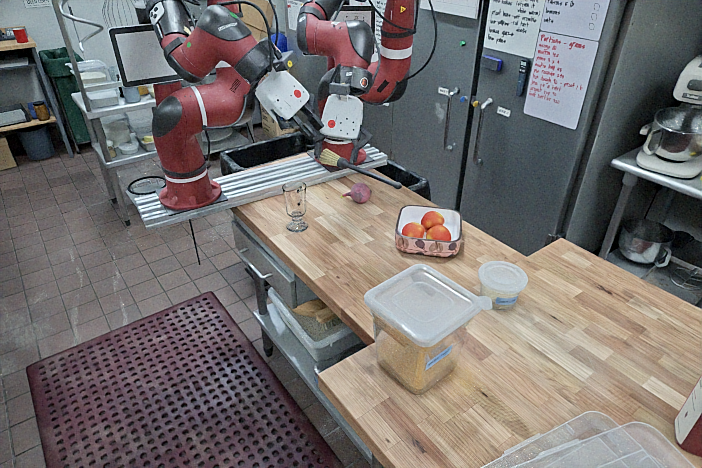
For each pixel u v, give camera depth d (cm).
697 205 269.2
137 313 251.5
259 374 217.9
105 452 185.0
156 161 406.9
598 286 128.5
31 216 333.1
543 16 203.9
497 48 227.5
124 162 300.9
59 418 197.5
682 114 208.3
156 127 141.3
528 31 211.7
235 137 420.6
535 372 104.5
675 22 205.4
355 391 100.4
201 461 181.8
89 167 397.8
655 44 203.9
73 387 210.5
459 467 86.6
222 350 228.2
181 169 153.2
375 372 104.6
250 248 167.5
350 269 138.2
